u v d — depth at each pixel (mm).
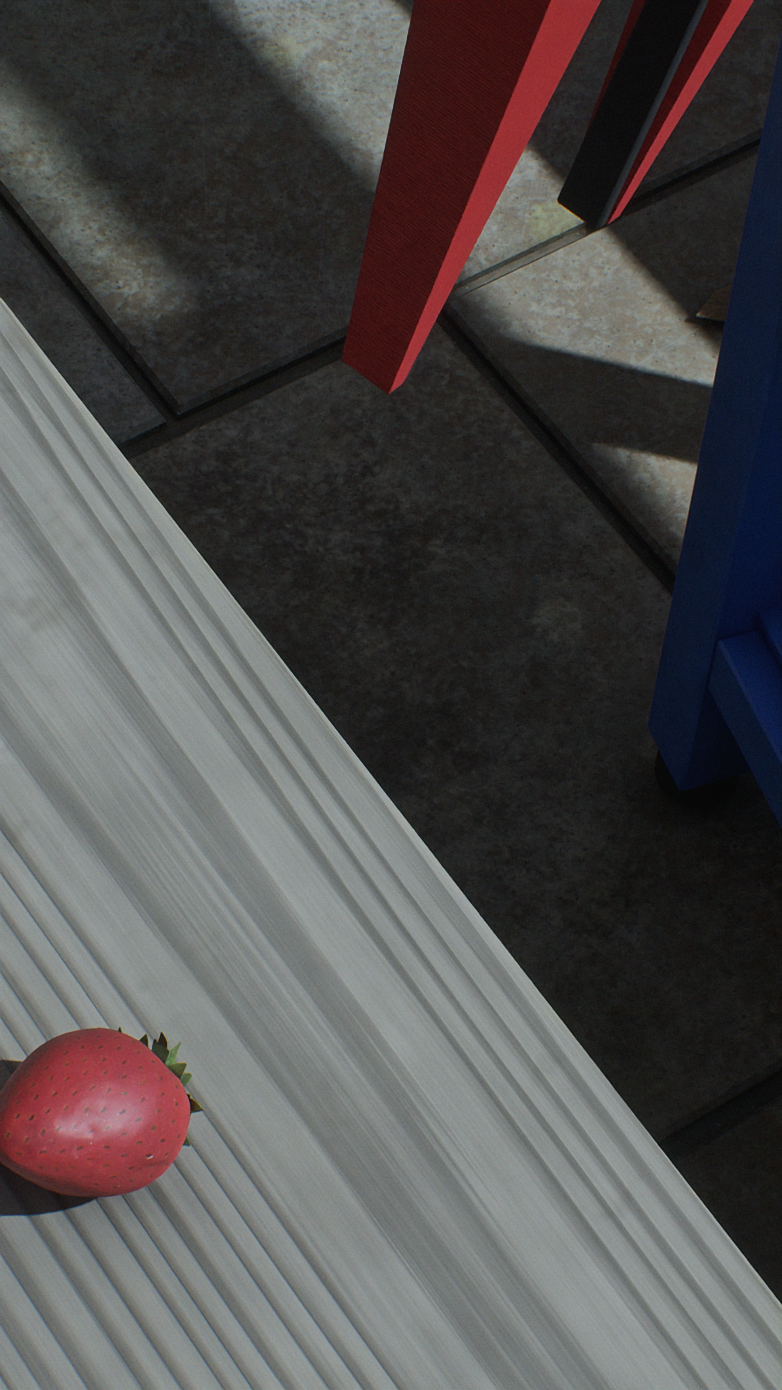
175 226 1715
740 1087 1444
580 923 1486
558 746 1540
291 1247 447
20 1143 428
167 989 469
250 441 1636
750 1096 1447
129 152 1743
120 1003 467
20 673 499
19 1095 432
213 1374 436
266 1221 449
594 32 1808
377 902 478
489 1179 454
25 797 486
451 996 470
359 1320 441
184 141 1750
